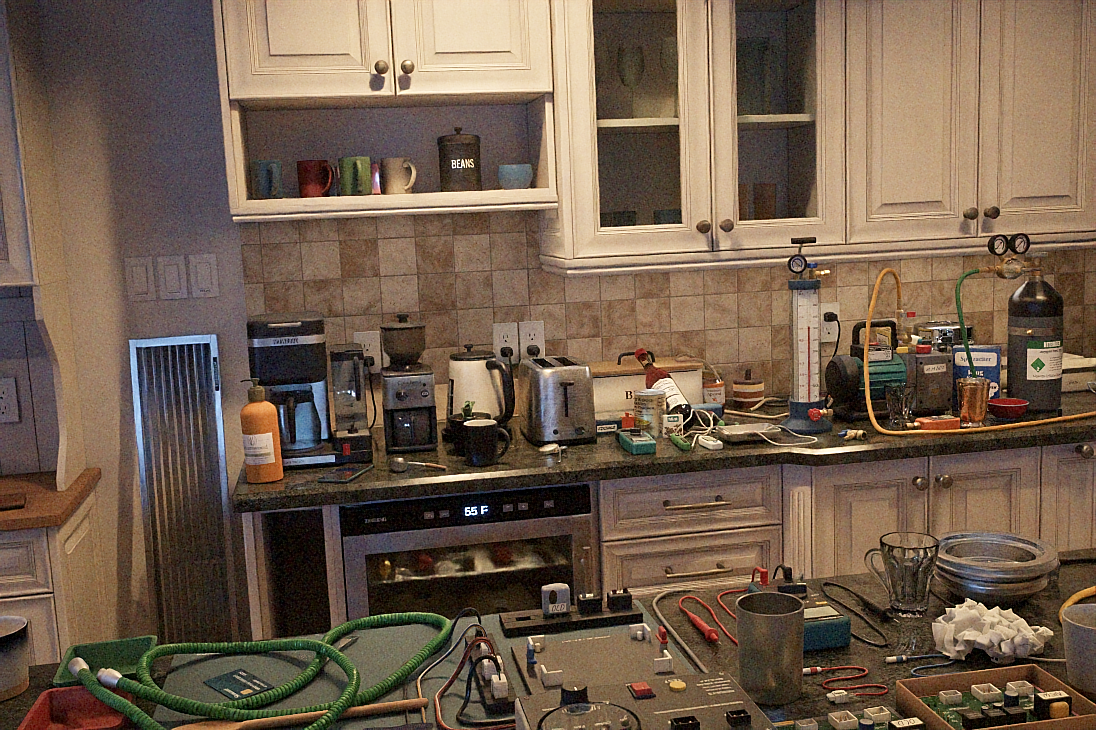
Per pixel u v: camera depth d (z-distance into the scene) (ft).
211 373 9.742
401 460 8.474
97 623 9.500
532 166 9.957
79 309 9.575
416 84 8.918
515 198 9.183
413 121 9.835
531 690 4.426
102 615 9.744
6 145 8.400
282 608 9.837
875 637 4.922
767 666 4.272
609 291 10.424
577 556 8.556
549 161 9.262
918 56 9.519
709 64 9.184
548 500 8.457
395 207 9.012
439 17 8.872
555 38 9.018
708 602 5.430
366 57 8.809
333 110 9.693
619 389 9.929
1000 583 5.125
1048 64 9.759
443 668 4.762
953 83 9.628
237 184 8.813
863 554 8.847
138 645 4.962
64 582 8.536
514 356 10.278
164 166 9.549
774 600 4.476
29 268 8.546
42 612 8.438
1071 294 11.357
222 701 4.533
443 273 10.104
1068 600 5.164
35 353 9.512
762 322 10.758
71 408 9.355
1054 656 4.648
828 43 9.351
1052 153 9.882
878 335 10.716
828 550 8.787
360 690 4.580
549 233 9.796
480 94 9.062
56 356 8.997
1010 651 4.519
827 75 9.384
